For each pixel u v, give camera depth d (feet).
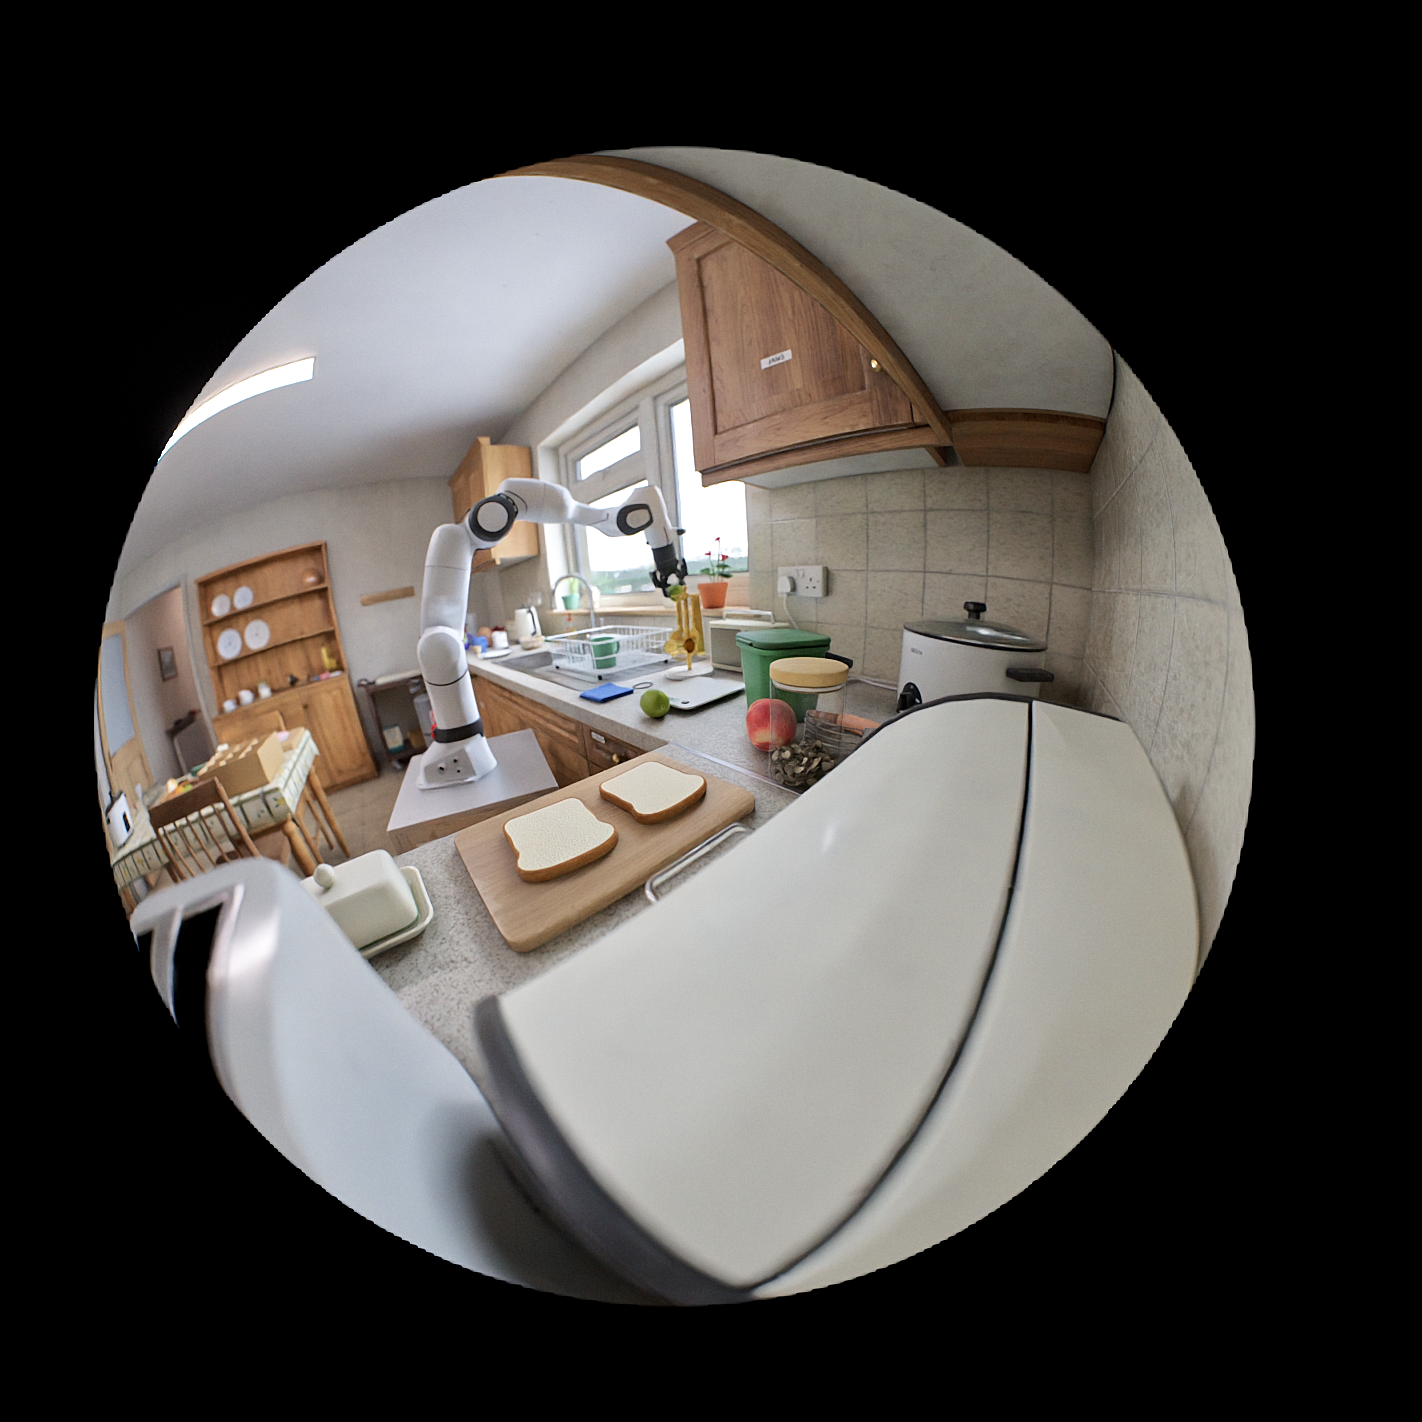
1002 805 0.416
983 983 0.629
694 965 0.320
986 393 0.983
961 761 0.556
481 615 10.924
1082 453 1.117
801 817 0.604
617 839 1.275
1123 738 0.496
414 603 9.476
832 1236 0.223
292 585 6.925
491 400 5.513
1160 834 0.249
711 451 2.506
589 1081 0.212
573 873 1.138
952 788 0.486
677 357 3.704
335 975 0.289
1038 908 0.245
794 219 0.353
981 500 2.029
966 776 0.508
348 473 6.544
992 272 0.271
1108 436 0.737
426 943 0.908
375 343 2.701
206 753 8.457
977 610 1.779
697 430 2.521
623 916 1.030
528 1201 0.254
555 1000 0.329
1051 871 0.278
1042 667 1.509
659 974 0.325
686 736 2.255
